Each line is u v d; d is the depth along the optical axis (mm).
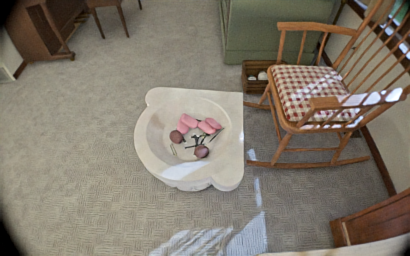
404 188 1029
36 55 1730
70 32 2017
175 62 1827
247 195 1147
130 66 1787
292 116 914
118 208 1086
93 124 1412
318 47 1991
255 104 1470
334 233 998
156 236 1011
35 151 1269
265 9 1384
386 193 1146
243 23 1503
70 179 1169
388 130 1176
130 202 1108
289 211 1097
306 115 800
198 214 1082
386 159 1188
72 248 949
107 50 1931
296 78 1048
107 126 1404
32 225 992
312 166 1222
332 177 1214
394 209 642
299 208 1106
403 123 1058
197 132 984
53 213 1045
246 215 1083
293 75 1063
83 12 2322
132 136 1361
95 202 1098
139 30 2147
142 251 966
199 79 1701
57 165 1218
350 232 882
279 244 998
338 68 1698
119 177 1191
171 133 916
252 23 1503
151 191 1149
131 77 1702
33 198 1084
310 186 1181
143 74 1726
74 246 955
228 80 1701
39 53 1716
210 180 825
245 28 1536
